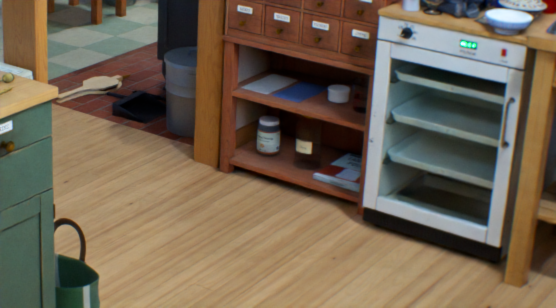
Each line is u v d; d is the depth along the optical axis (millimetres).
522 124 3893
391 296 3863
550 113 3721
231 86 4679
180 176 4786
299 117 4990
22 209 3102
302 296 3855
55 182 4705
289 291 3886
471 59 3892
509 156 3891
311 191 4667
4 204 3038
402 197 4214
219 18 4652
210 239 4245
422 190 4438
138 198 4573
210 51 4726
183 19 5575
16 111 2974
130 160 4937
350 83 4783
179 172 4825
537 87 3689
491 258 4049
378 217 4300
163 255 4119
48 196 3178
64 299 3443
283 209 4500
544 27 3731
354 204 4553
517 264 3903
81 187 4663
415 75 4210
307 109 4497
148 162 4920
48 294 3279
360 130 4815
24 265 3174
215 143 4841
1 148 2978
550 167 4287
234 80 4682
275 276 3985
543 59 3651
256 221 4394
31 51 3772
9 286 3143
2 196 3024
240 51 4801
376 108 4168
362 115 4444
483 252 4063
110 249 4155
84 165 4876
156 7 7284
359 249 4187
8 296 3149
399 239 4268
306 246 4203
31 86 3086
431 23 3933
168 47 5674
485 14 3819
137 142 5132
